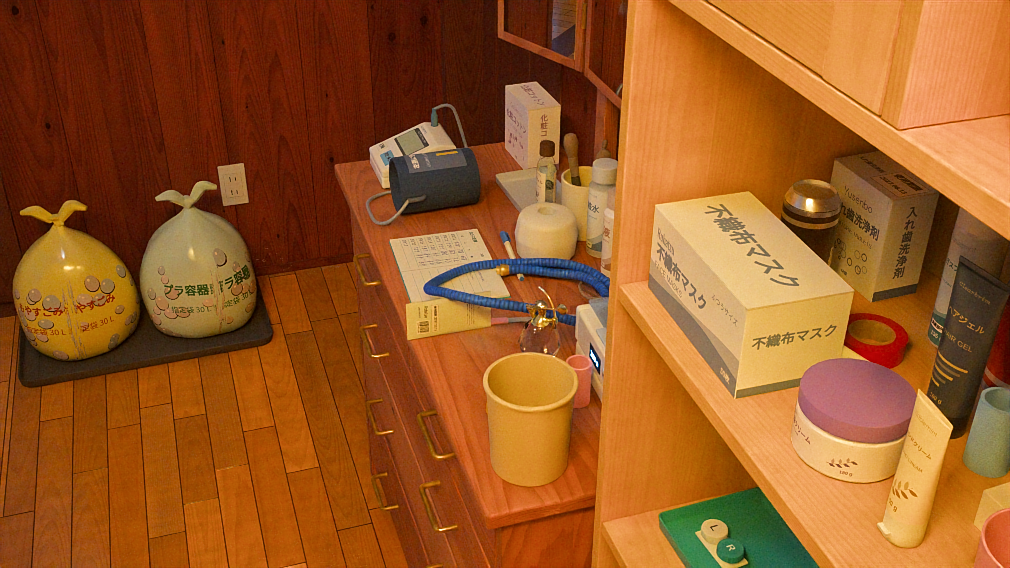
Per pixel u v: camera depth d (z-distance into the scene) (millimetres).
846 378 871
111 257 2753
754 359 923
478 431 1415
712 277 944
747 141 1056
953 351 864
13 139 2766
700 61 994
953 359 865
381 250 1801
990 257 941
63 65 2712
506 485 1330
